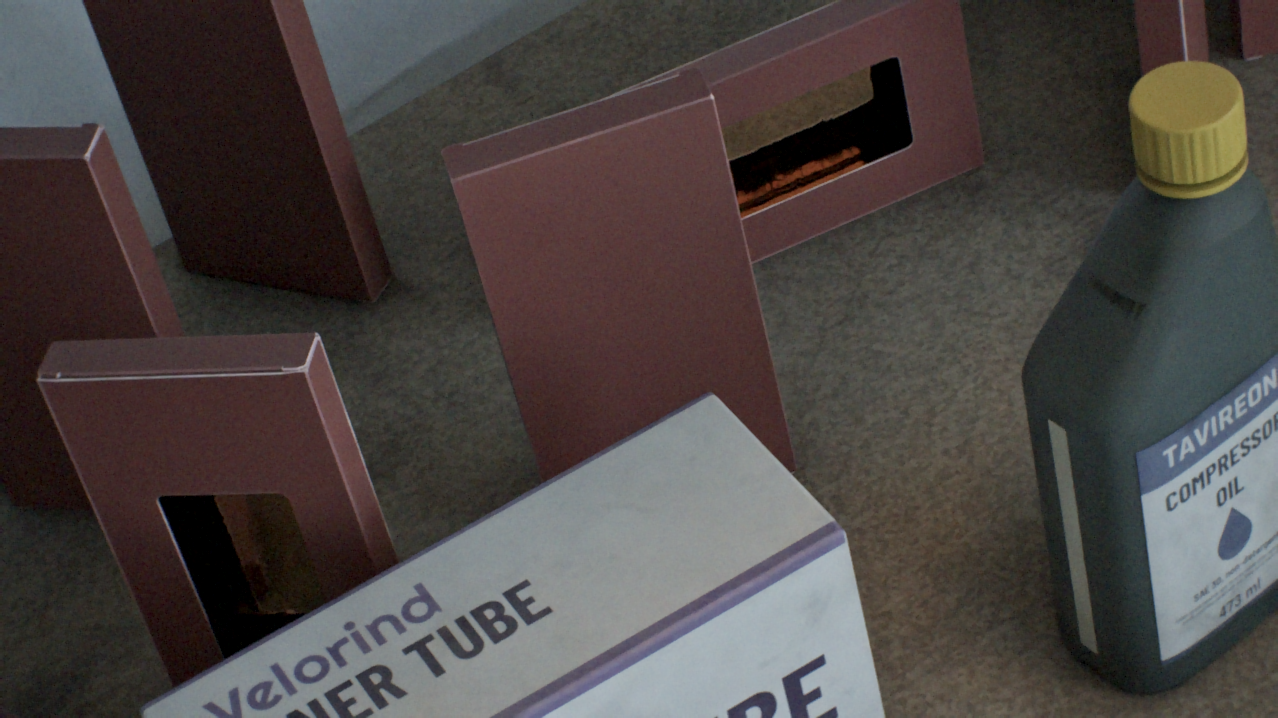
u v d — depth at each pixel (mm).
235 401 917
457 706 870
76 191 1007
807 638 907
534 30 1273
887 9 1103
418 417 1122
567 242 979
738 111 1102
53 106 1238
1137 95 877
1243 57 1177
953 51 1125
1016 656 991
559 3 1357
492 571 905
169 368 915
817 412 1086
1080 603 958
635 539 903
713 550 894
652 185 974
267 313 1178
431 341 1150
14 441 1101
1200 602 950
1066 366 901
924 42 1117
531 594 895
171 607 986
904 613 1013
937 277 1123
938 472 1055
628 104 963
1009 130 1173
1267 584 969
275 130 1123
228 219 1170
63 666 1066
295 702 883
